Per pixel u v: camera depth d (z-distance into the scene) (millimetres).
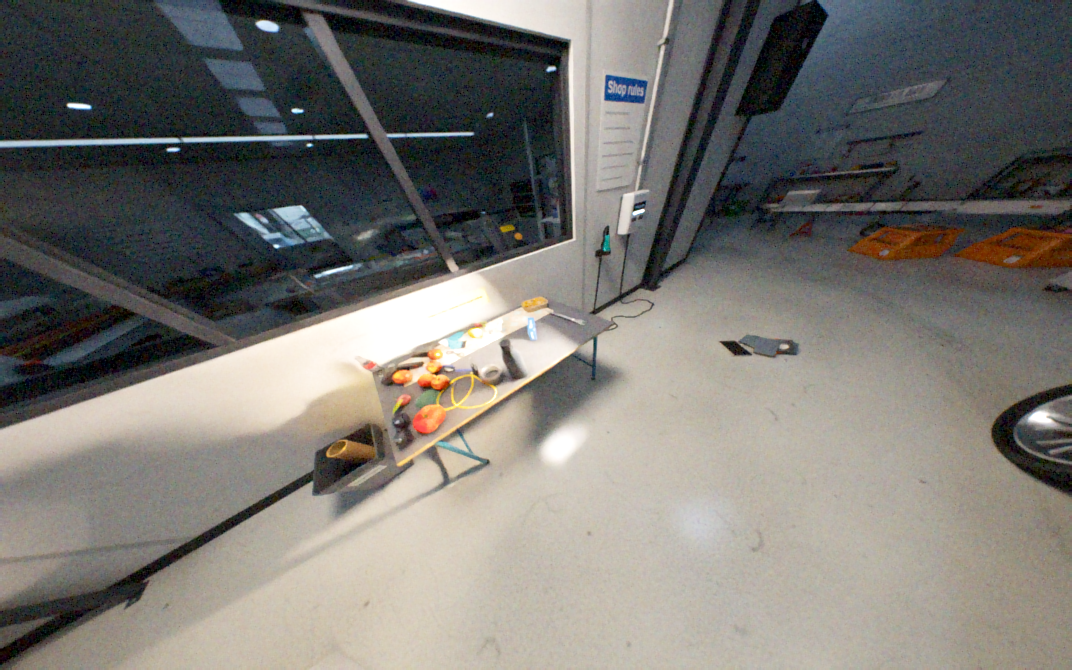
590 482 1070
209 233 3289
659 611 734
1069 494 828
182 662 779
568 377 1660
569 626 733
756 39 1474
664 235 2189
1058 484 854
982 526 792
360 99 624
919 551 765
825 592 721
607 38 908
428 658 718
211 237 3320
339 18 542
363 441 1192
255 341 778
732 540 846
